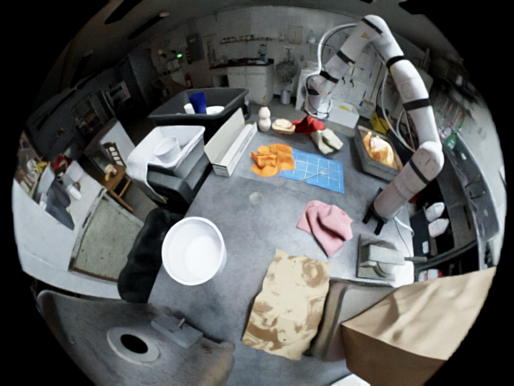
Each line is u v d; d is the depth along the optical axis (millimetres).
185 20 1287
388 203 381
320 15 985
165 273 376
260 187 542
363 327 159
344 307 242
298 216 478
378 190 507
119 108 3423
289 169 579
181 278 304
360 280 350
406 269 334
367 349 115
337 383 147
